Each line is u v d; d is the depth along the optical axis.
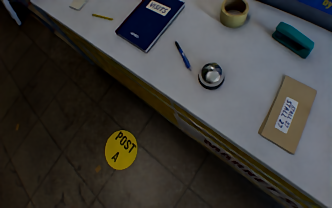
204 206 1.206
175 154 1.390
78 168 1.546
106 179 1.449
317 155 0.389
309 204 0.514
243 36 0.559
